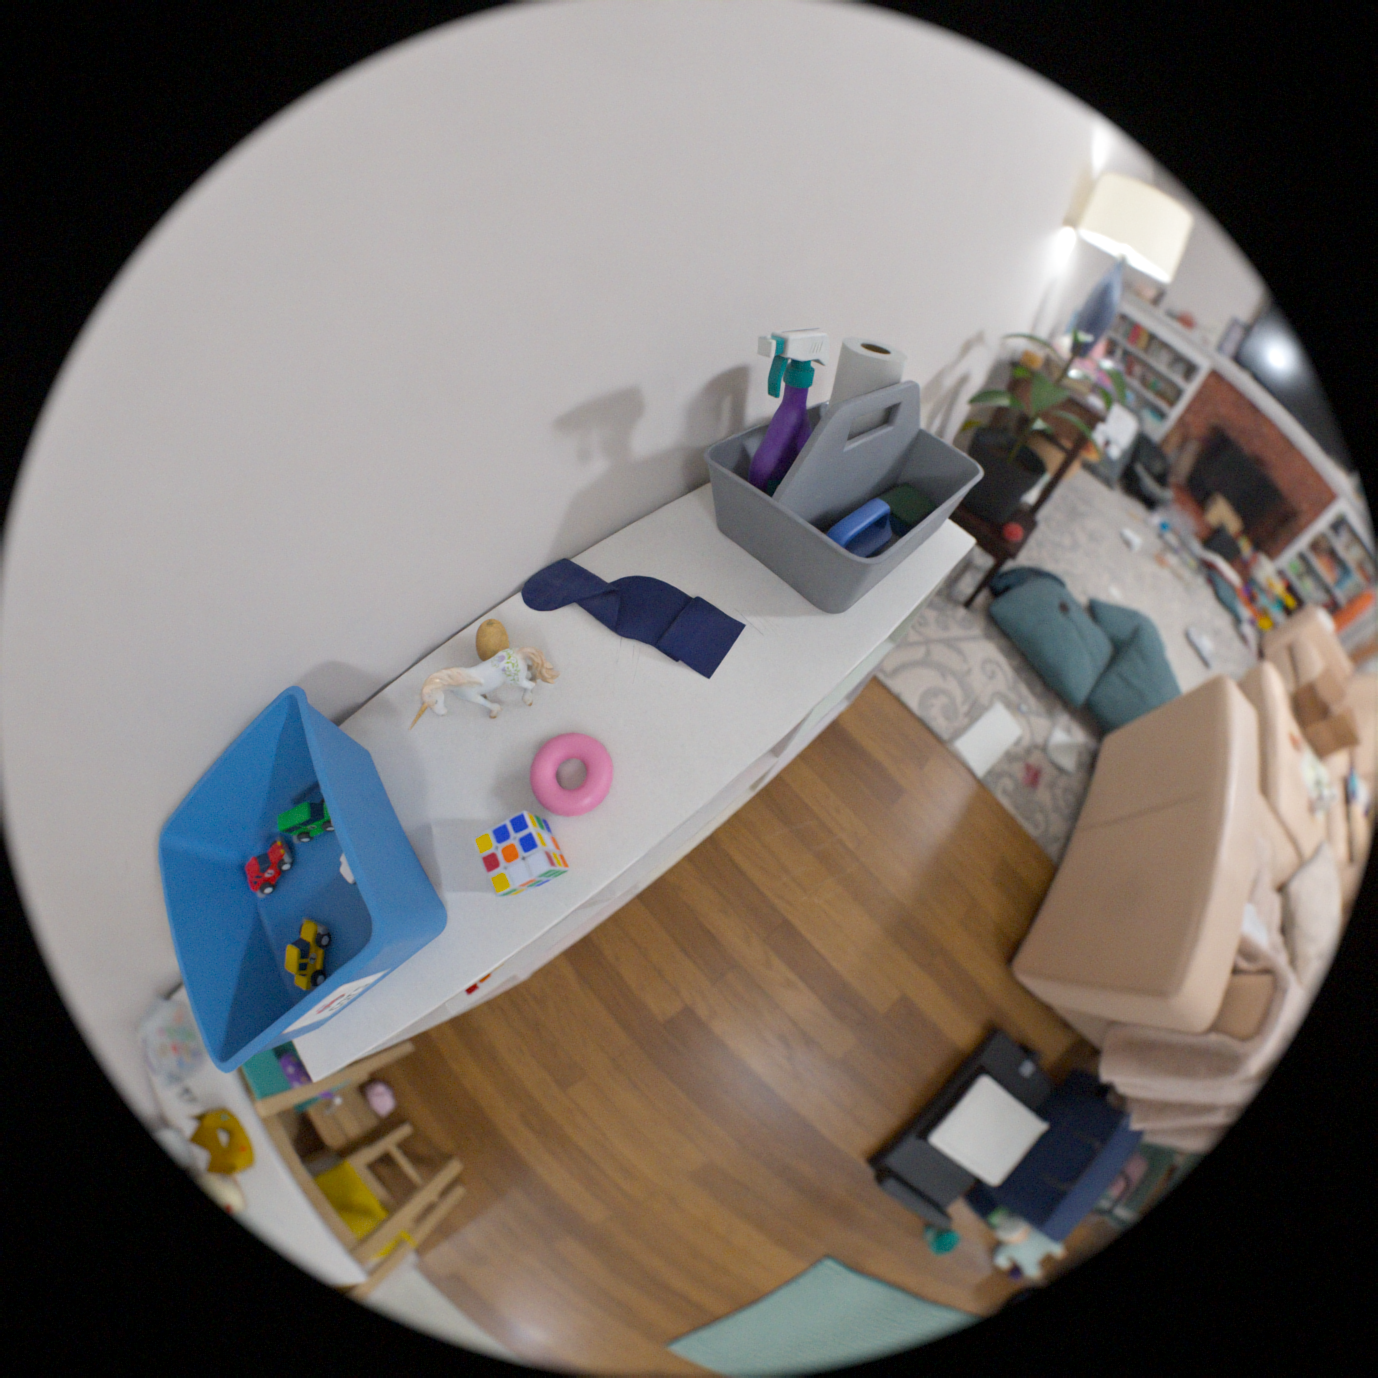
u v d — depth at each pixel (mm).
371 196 116
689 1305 336
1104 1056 404
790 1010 804
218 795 266
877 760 1099
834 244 372
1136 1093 331
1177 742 634
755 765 714
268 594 273
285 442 207
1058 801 993
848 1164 577
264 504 224
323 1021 239
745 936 897
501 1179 548
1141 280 1171
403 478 312
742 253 331
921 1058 707
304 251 116
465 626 502
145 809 232
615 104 136
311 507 261
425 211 149
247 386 154
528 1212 499
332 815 243
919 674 1214
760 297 398
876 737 1131
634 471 513
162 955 303
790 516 395
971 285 598
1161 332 1255
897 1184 465
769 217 301
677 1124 665
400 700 432
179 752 256
